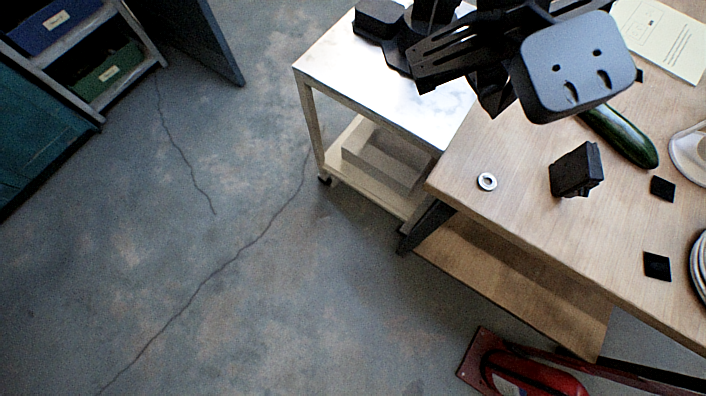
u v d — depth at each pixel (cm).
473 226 101.1
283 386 101.5
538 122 15.6
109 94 141.5
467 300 111.4
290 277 115.8
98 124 145.5
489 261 96.5
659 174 43.2
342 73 63.2
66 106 130.1
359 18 64.8
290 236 122.0
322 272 116.4
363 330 108.2
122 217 126.2
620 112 47.7
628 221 40.5
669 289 36.9
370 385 101.3
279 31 167.9
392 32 63.9
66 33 116.5
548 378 69.0
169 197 129.4
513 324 107.8
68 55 141.7
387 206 104.9
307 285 114.6
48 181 133.6
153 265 118.1
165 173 134.0
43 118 117.2
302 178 131.8
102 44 151.7
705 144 39.1
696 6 58.1
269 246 120.6
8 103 104.7
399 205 103.2
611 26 12.9
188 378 102.5
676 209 41.0
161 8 133.8
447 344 105.8
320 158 105.4
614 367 78.2
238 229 123.4
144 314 110.9
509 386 80.9
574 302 91.0
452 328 107.8
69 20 115.2
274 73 155.5
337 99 64.6
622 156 44.5
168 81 155.3
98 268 117.8
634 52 52.4
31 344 106.8
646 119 47.1
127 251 120.4
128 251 120.4
